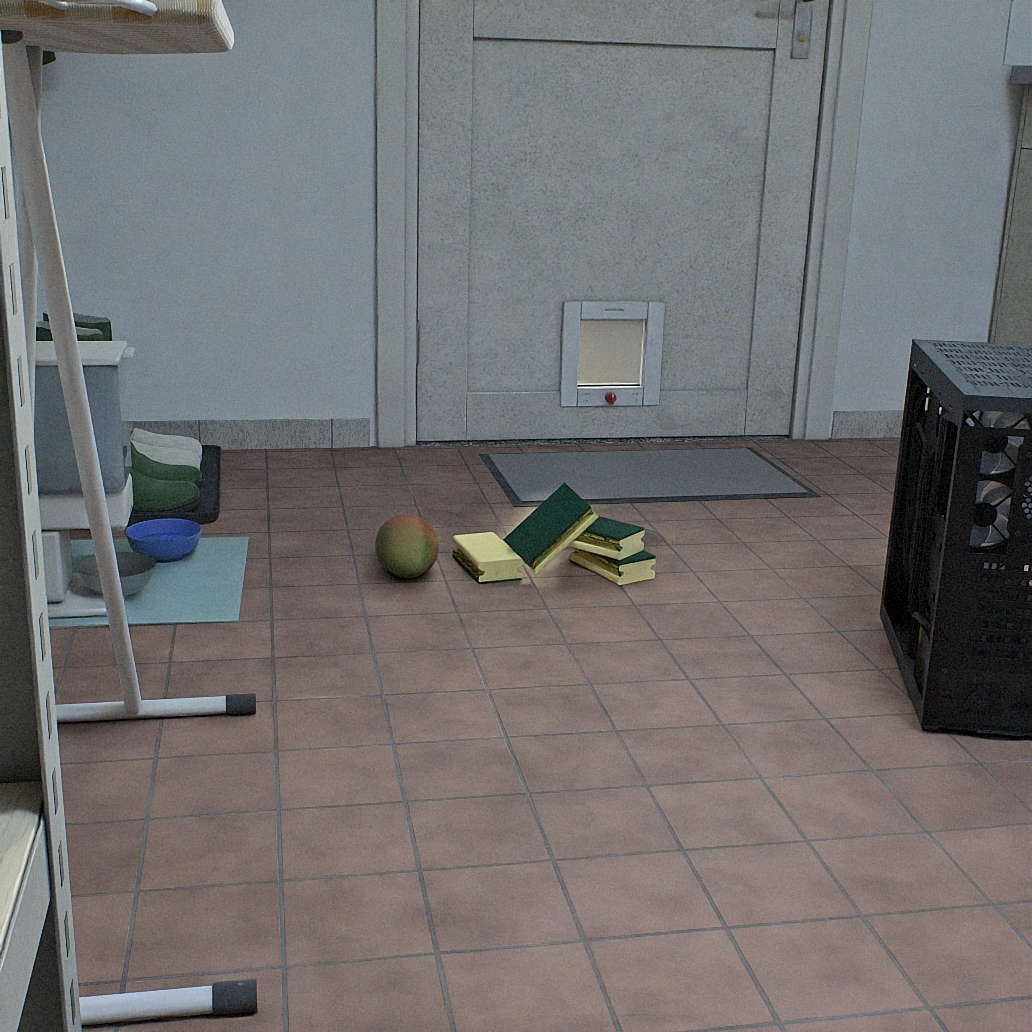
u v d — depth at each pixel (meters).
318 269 3.058
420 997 1.265
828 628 2.182
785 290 3.283
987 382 1.763
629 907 1.415
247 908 1.393
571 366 3.235
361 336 3.122
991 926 1.402
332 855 1.494
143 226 2.960
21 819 0.591
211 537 2.527
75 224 2.933
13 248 0.547
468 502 2.791
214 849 1.499
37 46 1.480
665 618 2.202
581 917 1.395
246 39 2.884
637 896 1.435
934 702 1.809
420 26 2.944
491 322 3.185
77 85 2.850
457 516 2.697
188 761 1.691
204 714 1.808
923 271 3.329
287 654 2.018
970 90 3.212
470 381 3.219
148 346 3.040
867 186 3.237
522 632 2.127
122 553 2.257
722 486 2.940
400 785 1.649
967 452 1.705
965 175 3.274
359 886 1.438
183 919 1.372
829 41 3.105
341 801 1.608
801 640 2.130
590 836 1.548
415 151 3.007
